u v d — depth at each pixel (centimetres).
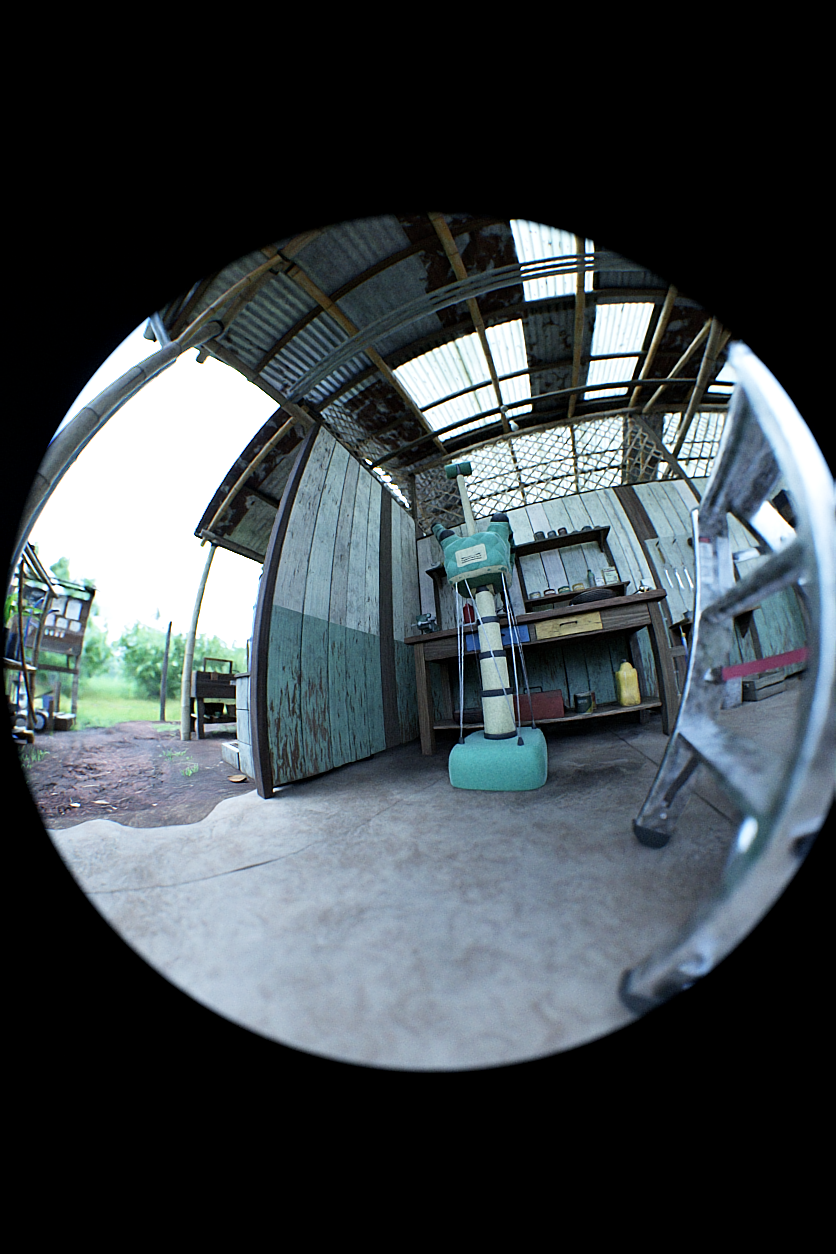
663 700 97.9
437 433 165.9
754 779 9.5
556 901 25.7
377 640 169.2
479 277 42.4
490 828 57.3
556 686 175.4
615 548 166.5
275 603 98.0
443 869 41.2
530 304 69.8
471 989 11.8
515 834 52.0
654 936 10.7
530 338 106.4
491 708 109.1
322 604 126.1
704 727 27.9
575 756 105.6
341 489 150.8
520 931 21.0
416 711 202.0
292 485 109.2
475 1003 9.6
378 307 74.0
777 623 82.6
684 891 14.9
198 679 177.0
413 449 266.9
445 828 60.2
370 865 42.7
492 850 46.5
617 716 149.2
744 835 7.7
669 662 97.1
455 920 25.7
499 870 38.4
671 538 140.2
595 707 134.0
